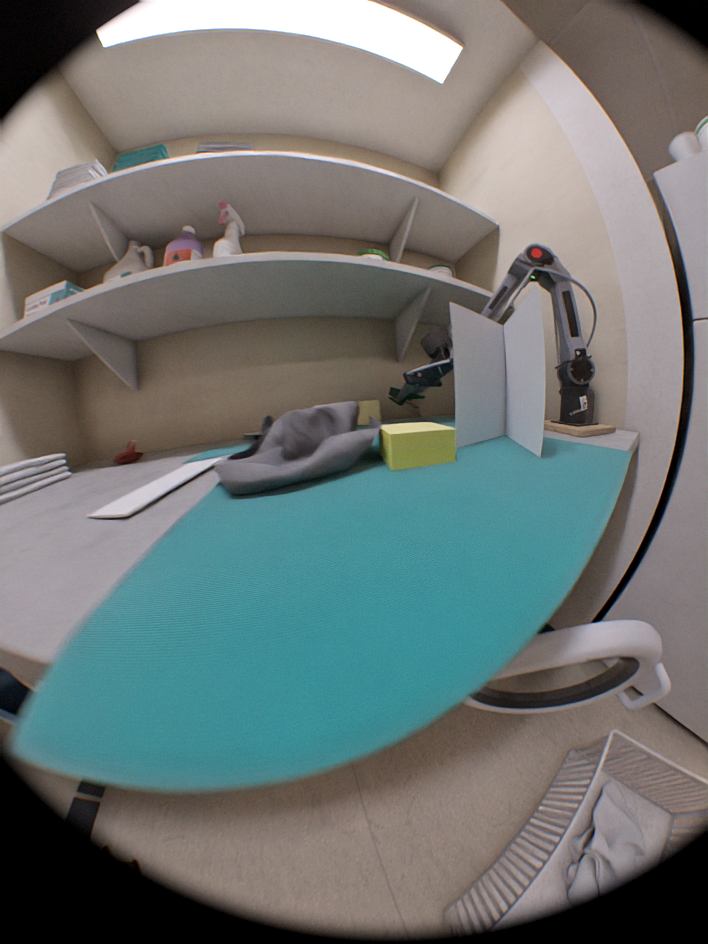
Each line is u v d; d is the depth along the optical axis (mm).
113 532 68
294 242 480
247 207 303
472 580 63
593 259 260
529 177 275
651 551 249
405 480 173
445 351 456
